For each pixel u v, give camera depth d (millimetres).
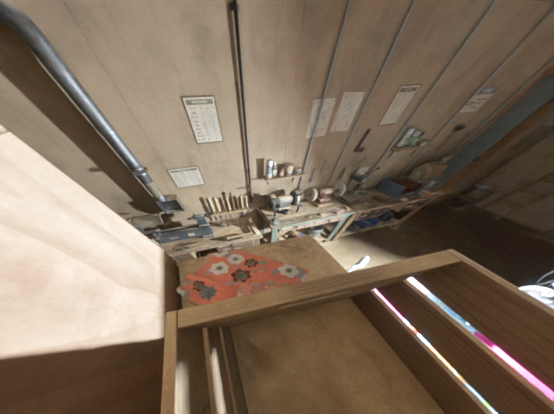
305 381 237
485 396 160
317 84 1097
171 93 948
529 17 1083
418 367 225
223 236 1861
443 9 942
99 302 164
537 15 1085
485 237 2662
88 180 1245
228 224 2019
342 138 1511
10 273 109
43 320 116
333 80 1101
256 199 1925
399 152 1870
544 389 792
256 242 2016
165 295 300
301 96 1133
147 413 166
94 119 872
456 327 164
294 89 1087
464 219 3011
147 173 1236
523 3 1012
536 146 2486
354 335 277
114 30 724
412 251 2496
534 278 2104
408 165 2124
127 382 159
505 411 149
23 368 98
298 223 1813
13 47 696
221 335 224
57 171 179
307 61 983
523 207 2794
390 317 242
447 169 2878
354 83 1149
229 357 218
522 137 2250
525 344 124
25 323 107
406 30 979
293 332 284
